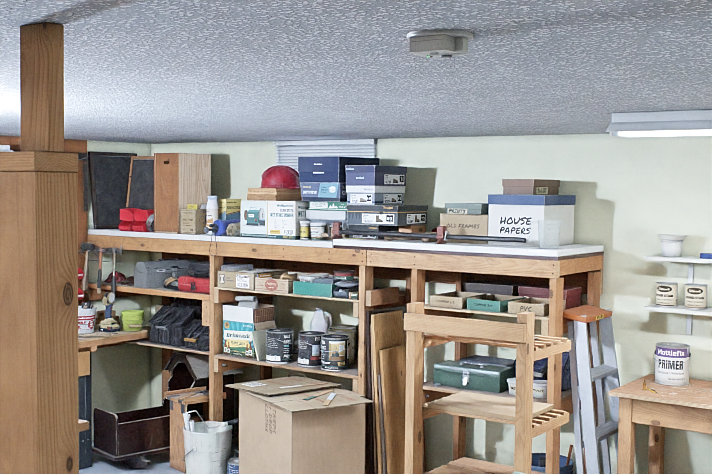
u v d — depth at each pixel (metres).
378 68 2.566
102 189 7.080
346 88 3.099
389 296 5.790
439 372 5.460
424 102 3.576
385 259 5.556
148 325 7.552
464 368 5.376
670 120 3.832
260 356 6.161
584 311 5.165
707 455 5.179
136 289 6.743
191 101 3.649
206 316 6.378
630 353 5.398
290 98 3.476
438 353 6.102
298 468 5.323
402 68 2.560
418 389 3.816
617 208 5.411
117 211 7.176
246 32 1.988
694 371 5.202
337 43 2.126
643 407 4.797
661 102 3.464
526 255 5.069
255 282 6.130
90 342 6.401
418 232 5.808
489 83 2.902
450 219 5.522
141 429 6.405
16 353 1.928
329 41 2.098
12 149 6.490
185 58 2.409
